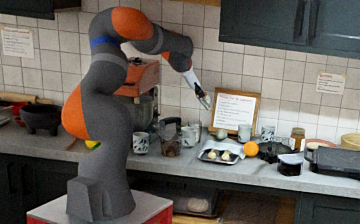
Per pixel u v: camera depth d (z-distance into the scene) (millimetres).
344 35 2307
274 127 2679
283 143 2743
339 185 2272
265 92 2752
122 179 1899
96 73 1812
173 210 2466
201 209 2514
